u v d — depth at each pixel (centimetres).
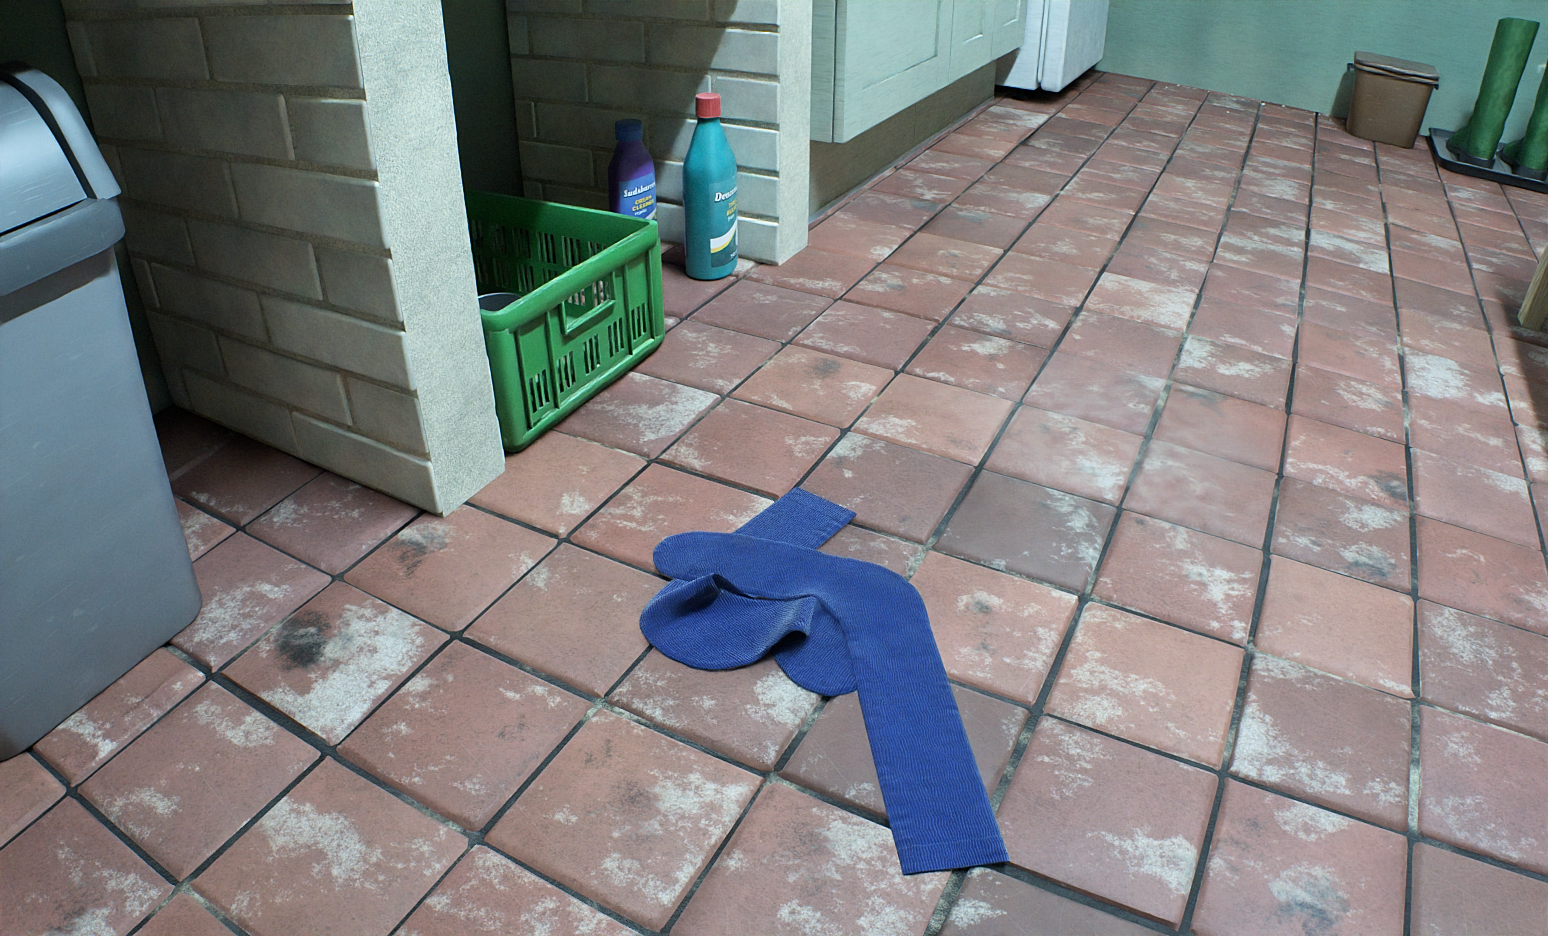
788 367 125.2
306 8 74.2
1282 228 171.6
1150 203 179.4
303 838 68.0
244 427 112.1
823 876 66.4
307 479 106.4
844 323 135.4
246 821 69.4
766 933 62.8
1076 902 64.1
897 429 113.3
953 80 192.2
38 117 63.6
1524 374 126.8
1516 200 197.4
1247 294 146.0
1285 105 257.4
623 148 143.2
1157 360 127.5
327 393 99.1
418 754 75.0
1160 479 105.0
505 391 104.1
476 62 150.3
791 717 78.5
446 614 88.3
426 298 89.3
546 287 104.7
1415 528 98.2
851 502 102.0
